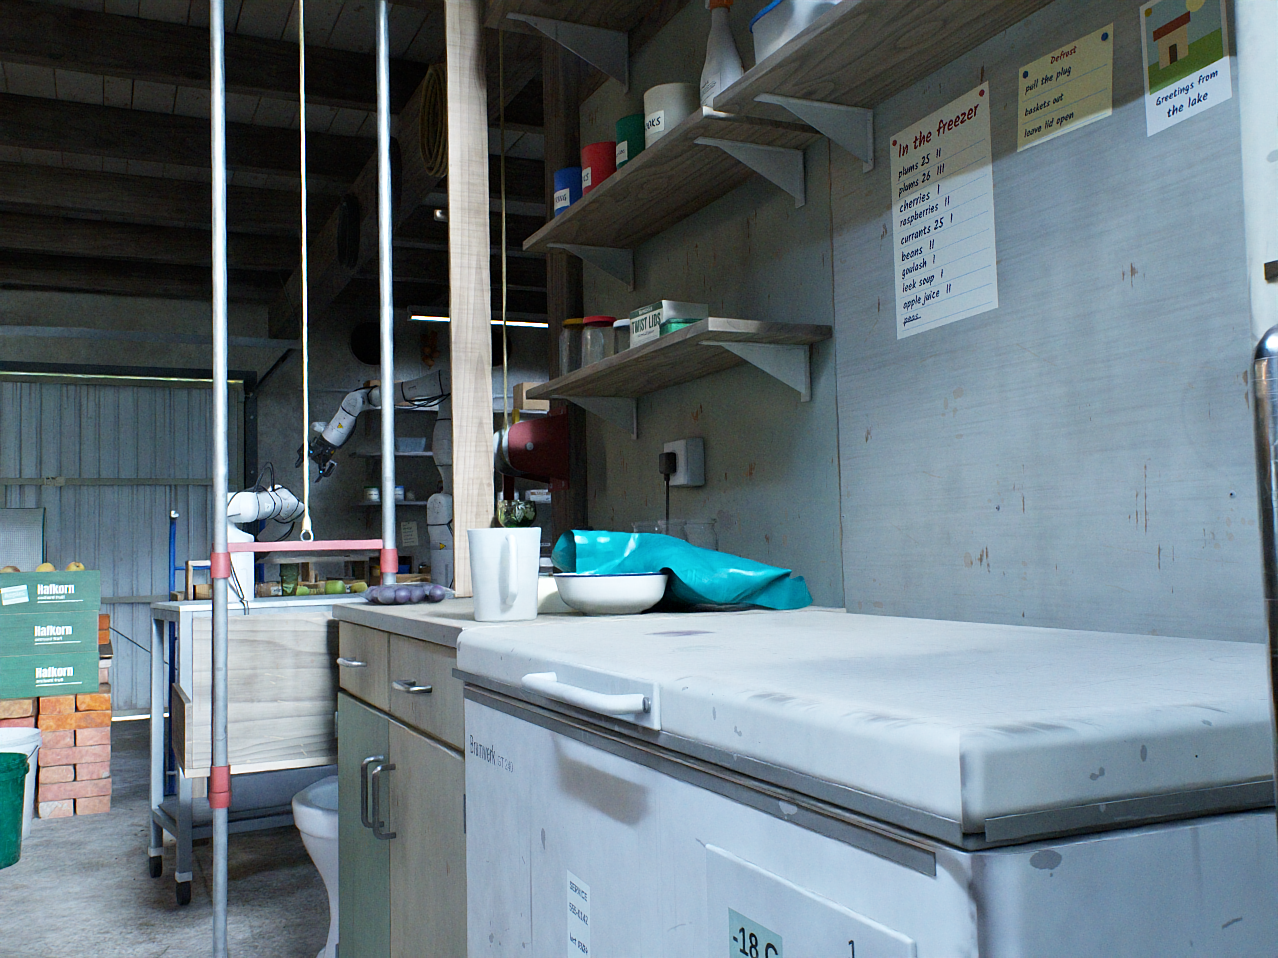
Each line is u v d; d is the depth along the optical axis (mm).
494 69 3429
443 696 1693
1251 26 560
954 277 1597
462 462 2581
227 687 2402
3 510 5664
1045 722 672
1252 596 1192
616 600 1708
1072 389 1410
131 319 7373
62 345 7207
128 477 7372
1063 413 1422
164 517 7442
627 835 1048
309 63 4175
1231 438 1214
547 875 1234
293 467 7714
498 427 8301
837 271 1857
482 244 2631
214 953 2359
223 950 2363
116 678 7256
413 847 1844
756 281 2086
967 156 1578
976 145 1562
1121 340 1343
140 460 7406
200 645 2413
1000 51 1525
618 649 1170
